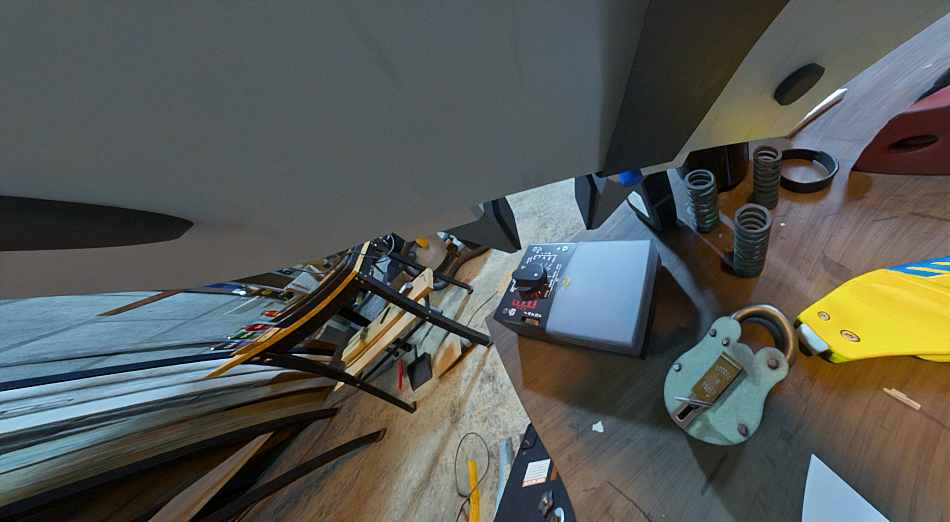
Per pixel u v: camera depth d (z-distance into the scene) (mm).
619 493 117
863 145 193
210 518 840
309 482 1157
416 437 1016
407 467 931
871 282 116
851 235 149
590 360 196
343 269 803
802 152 212
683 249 227
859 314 110
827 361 114
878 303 111
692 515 102
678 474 112
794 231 176
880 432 98
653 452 125
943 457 94
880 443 97
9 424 1293
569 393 182
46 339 1509
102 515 1299
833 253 147
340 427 1320
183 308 1716
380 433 1109
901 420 99
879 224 146
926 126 148
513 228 91
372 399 1359
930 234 135
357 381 943
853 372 109
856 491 93
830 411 104
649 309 184
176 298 1738
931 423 98
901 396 102
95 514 1297
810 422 104
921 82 218
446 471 842
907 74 232
